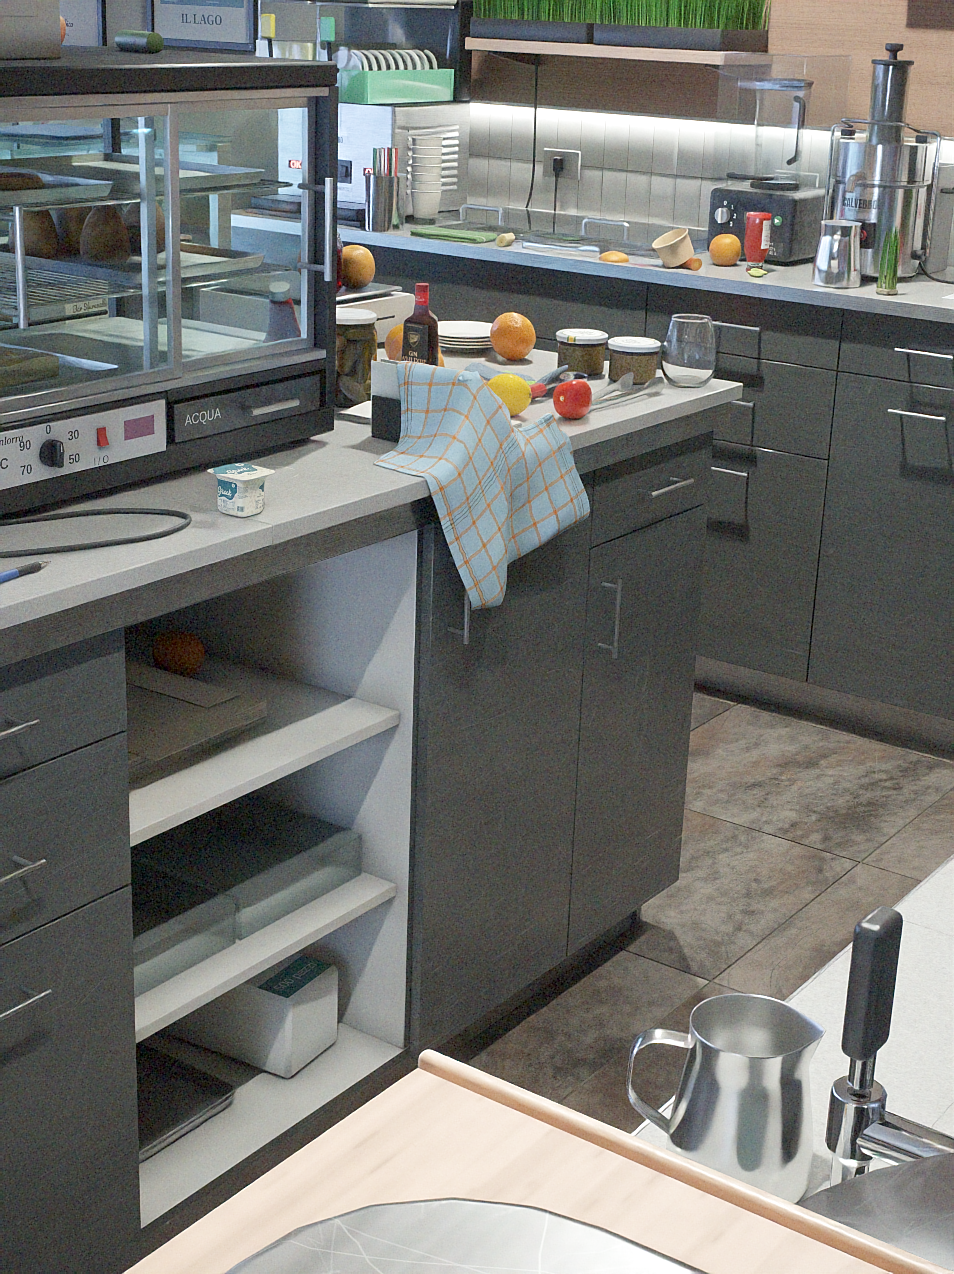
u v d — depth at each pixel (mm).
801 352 4139
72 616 1964
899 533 4109
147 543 2088
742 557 4355
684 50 4492
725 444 4308
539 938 2979
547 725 2852
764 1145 963
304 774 2738
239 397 2403
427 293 2791
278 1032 2648
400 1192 173
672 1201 173
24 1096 2091
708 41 4448
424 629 2548
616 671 2993
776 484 4256
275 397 2460
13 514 2179
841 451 4142
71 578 1958
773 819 3859
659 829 3243
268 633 2709
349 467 2445
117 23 5903
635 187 4955
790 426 4200
